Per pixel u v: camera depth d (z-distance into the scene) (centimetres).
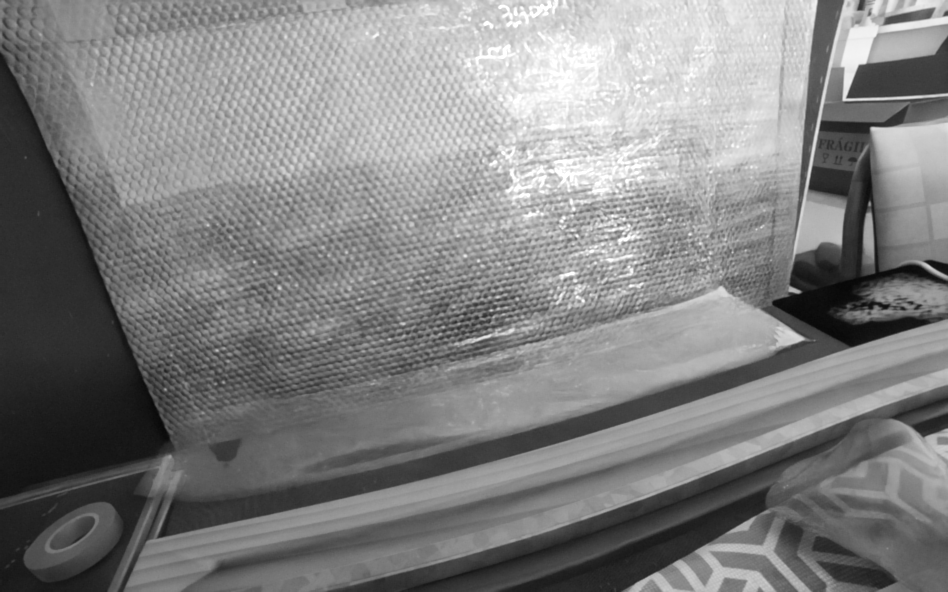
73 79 44.5
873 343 46.6
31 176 51.1
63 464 68.0
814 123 78.3
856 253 89.9
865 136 107.5
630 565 32.5
